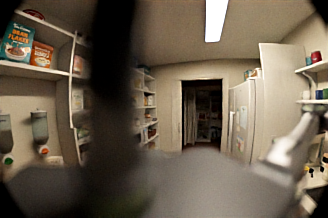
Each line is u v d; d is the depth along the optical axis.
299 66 0.743
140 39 0.059
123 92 0.054
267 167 0.165
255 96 0.947
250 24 0.929
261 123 0.925
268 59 0.863
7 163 0.341
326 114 0.200
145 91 2.005
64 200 0.068
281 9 0.601
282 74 0.822
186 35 1.295
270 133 0.890
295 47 0.738
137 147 0.061
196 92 4.665
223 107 2.032
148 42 1.462
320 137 0.499
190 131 3.892
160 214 0.071
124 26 0.052
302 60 0.722
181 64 2.264
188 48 1.650
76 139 0.741
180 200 0.086
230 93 1.667
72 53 0.730
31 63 0.517
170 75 2.355
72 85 1.001
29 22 0.394
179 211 0.074
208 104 4.522
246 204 0.069
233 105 1.514
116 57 0.051
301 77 0.744
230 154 1.546
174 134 2.367
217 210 0.070
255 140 0.948
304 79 0.732
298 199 0.056
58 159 0.632
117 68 0.052
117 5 0.051
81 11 0.733
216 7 0.731
